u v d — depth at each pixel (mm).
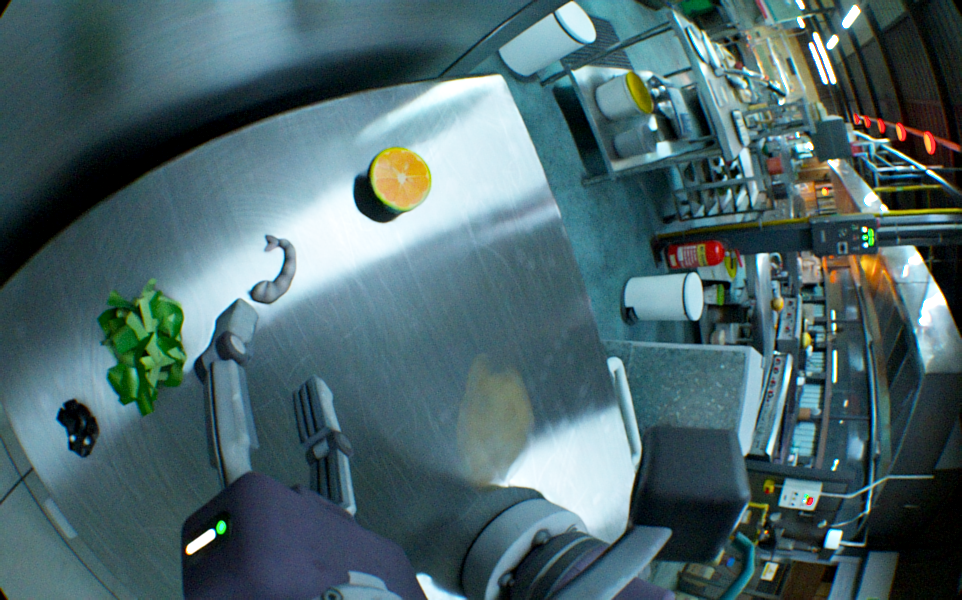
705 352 1333
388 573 64
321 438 126
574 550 303
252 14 133
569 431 438
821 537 1351
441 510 324
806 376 3097
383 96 293
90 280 145
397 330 305
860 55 2374
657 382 1487
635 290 1984
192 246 202
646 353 1571
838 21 2725
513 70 1551
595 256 1888
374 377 291
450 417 334
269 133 233
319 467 113
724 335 2682
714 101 1090
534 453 400
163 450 177
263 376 235
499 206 374
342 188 275
